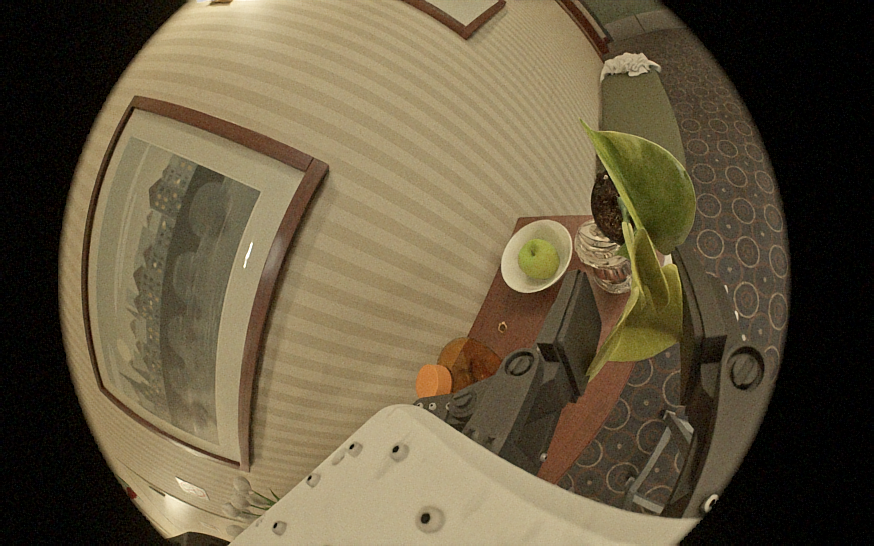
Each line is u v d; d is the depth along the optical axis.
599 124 0.657
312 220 0.297
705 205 0.351
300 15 0.151
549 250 0.302
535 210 0.509
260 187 0.239
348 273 0.340
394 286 0.381
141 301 0.151
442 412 0.059
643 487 0.242
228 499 0.250
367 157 0.310
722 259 0.275
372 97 0.283
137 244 0.134
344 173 0.301
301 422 0.347
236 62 0.144
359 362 0.381
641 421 0.422
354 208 0.322
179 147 0.145
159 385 0.172
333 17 0.184
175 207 0.171
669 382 0.391
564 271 0.268
